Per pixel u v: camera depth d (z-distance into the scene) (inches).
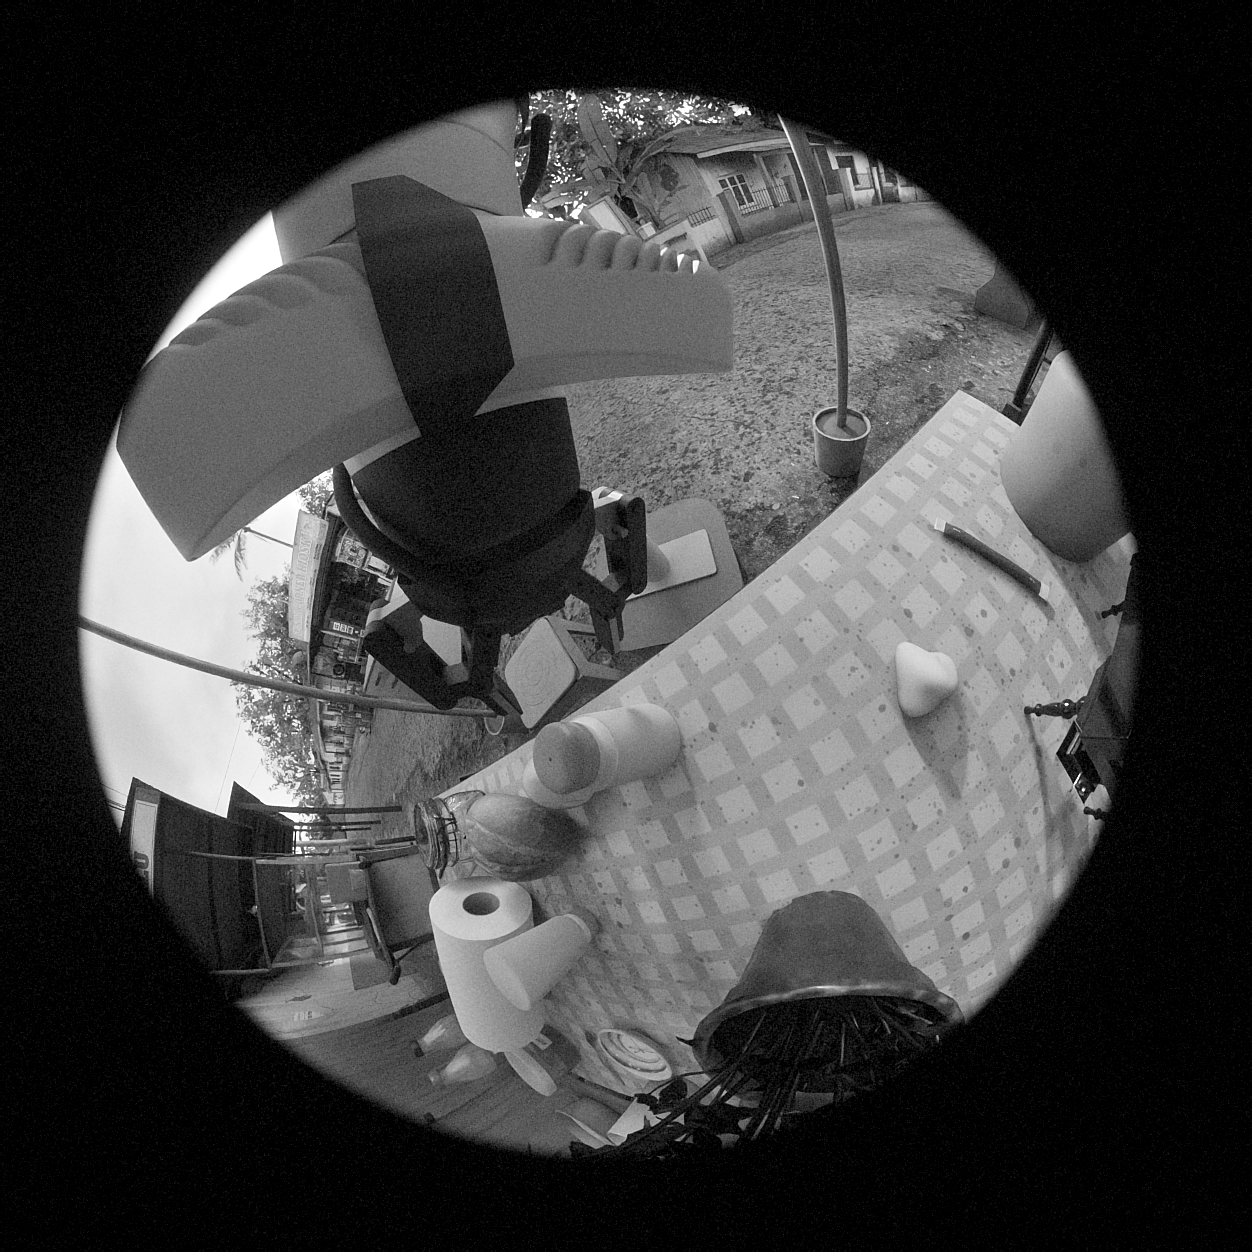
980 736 2.24
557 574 3.93
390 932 21.99
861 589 5.23
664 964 4.56
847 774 4.34
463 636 4.54
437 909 5.88
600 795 8.30
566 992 5.41
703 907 4.99
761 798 5.45
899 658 4.05
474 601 2.80
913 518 4.36
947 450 3.38
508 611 4.14
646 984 4.37
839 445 22.74
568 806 7.08
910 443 4.33
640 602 29.74
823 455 26.61
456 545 2.24
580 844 8.08
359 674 340.30
